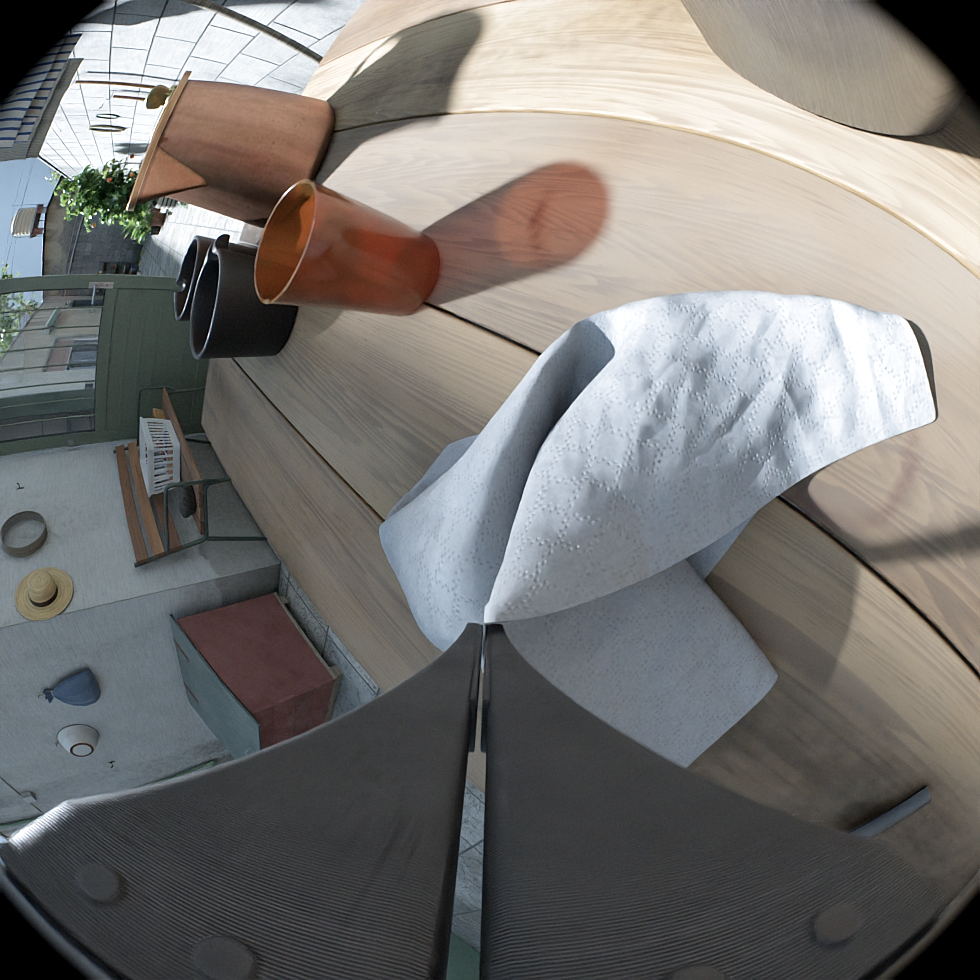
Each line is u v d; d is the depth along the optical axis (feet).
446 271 0.753
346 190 0.926
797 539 0.460
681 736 0.448
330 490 1.073
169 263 13.176
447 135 0.700
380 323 0.882
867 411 0.370
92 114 2.834
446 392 0.789
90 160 6.918
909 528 0.351
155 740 5.915
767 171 0.379
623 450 0.441
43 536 3.958
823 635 0.439
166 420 6.283
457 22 0.612
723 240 0.454
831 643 0.431
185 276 1.238
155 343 6.604
